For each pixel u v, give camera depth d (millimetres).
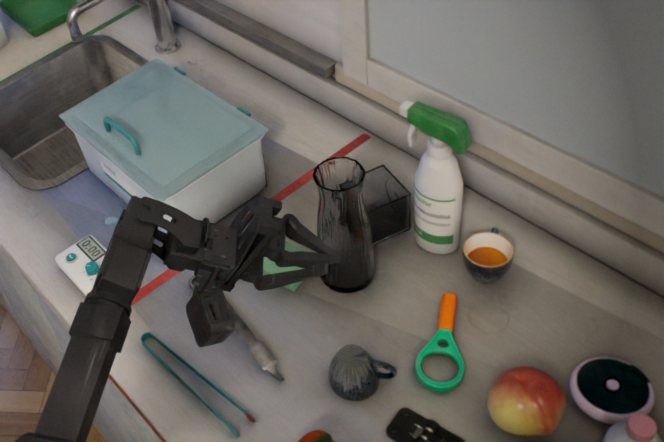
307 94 1504
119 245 750
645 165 970
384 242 1218
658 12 851
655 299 1053
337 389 1039
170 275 1261
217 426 1055
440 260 1172
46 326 1695
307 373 1083
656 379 975
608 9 898
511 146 1128
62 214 1418
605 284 1085
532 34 1004
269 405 1061
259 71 1600
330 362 1088
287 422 1038
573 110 1015
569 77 992
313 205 1305
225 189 1288
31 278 1322
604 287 1082
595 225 1085
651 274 1048
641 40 885
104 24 1859
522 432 931
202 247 809
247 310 1181
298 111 1485
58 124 1875
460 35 1106
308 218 1287
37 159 1826
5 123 1794
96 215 1397
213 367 1122
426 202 1120
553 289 1097
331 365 1042
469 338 1070
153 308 1221
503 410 930
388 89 1288
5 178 1525
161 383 1121
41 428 690
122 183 1342
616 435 844
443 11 1108
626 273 1083
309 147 1408
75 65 1833
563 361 1018
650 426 816
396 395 1033
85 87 1873
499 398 936
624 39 902
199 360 1135
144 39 1776
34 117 1830
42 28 1873
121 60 1768
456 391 1019
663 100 903
